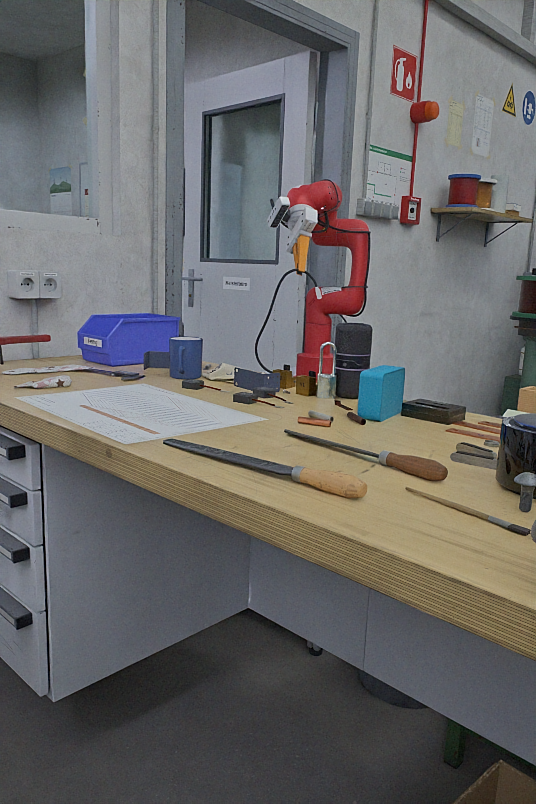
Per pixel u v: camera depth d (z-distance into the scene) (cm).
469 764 150.7
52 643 133.7
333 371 138.0
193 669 181.9
